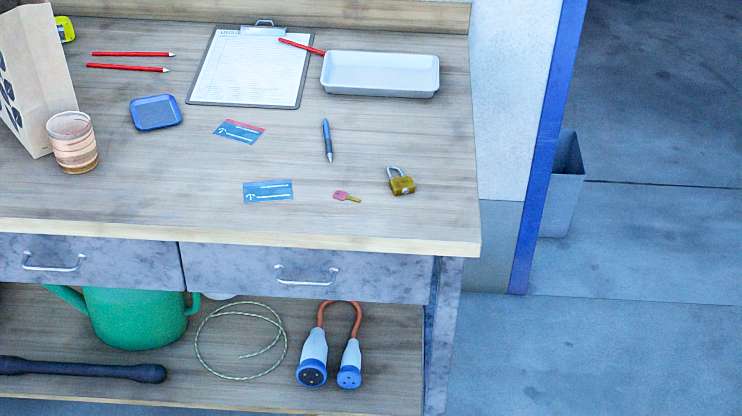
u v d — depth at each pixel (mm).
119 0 1869
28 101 1440
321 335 1967
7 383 1895
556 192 2509
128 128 1584
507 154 2123
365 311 2085
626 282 2506
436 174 1503
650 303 2446
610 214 2737
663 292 2479
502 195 2214
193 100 1652
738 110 3213
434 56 1751
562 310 2417
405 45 1841
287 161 1520
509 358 2280
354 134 1588
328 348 1994
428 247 1384
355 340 1973
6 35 1356
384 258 1477
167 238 1402
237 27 1876
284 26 1891
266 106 1645
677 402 2184
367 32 1880
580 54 3499
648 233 2672
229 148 1545
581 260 2572
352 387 1897
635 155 2981
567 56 1920
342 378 1882
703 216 2741
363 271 1501
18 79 1407
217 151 1537
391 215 1416
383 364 1962
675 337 2351
